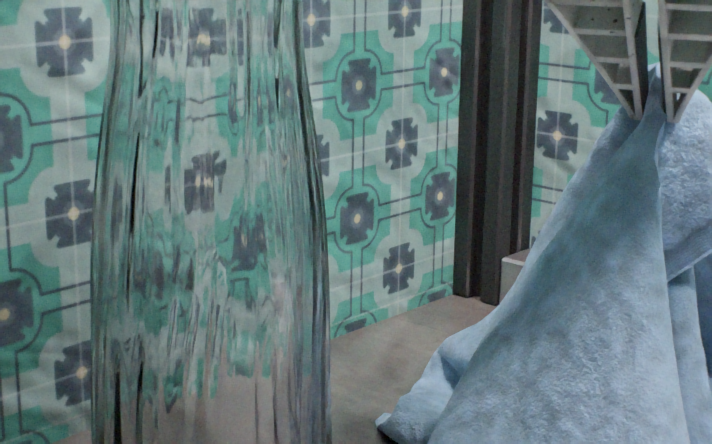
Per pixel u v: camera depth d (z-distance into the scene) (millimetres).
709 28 369
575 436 386
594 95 608
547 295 414
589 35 390
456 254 648
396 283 618
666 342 383
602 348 388
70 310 467
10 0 422
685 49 385
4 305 444
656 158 397
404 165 605
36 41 433
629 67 404
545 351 405
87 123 456
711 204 409
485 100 625
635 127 429
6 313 445
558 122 625
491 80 612
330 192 567
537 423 398
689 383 411
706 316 478
